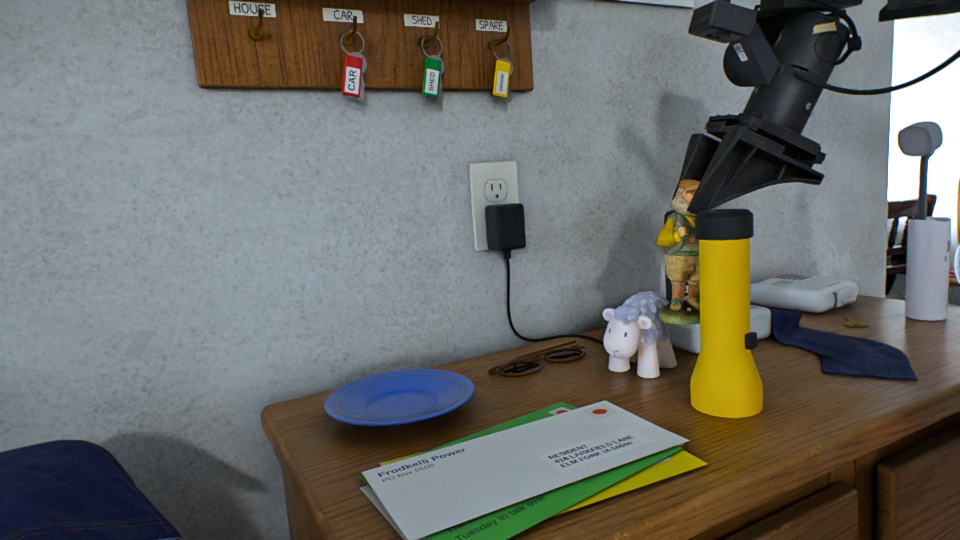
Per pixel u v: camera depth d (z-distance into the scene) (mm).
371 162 696
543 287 831
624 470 442
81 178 564
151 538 380
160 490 623
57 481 396
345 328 700
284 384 673
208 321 629
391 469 464
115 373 593
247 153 631
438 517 395
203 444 638
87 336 579
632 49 865
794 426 506
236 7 602
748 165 562
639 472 441
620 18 849
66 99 553
